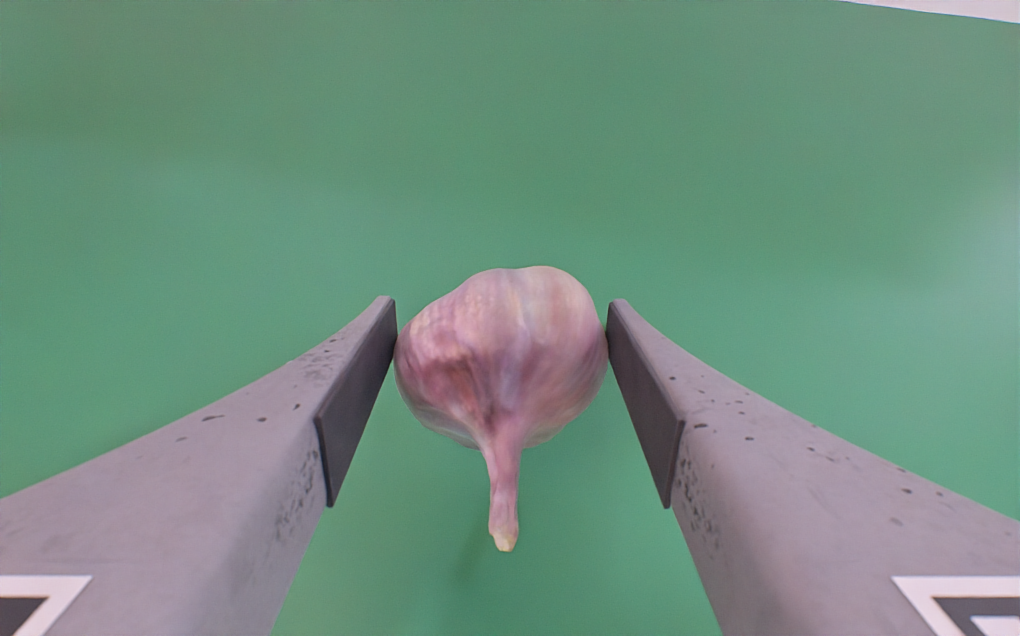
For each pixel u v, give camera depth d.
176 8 0.409
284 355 0.204
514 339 0.112
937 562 0.054
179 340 0.205
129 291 0.220
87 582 0.050
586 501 0.173
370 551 0.159
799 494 0.064
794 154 0.324
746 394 0.088
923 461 0.191
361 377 0.104
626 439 0.189
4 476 0.167
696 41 0.429
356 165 0.288
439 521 0.166
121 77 0.335
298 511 0.075
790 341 0.224
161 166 0.277
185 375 0.195
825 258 0.261
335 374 0.094
